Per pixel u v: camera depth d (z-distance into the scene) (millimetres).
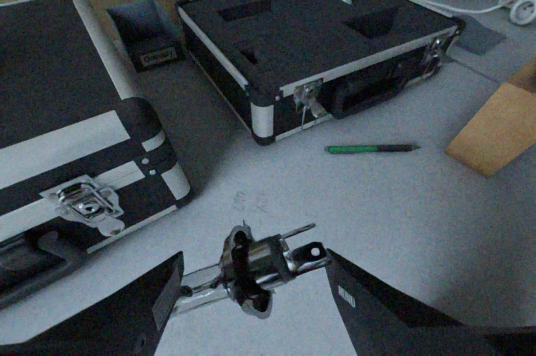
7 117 188
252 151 363
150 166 226
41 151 171
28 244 203
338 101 345
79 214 219
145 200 257
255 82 309
